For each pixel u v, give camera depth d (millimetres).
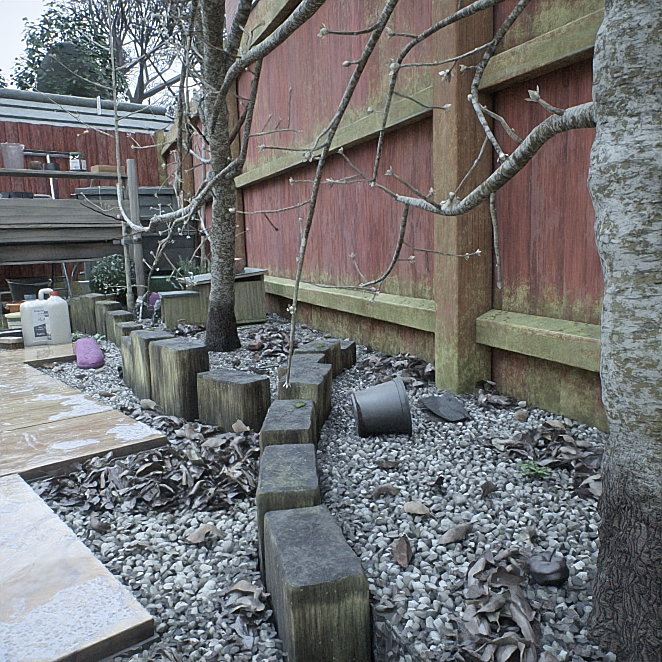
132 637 668
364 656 638
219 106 1552
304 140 2580
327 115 2317
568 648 568
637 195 504
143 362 1670
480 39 1355
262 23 1375
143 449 1297
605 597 562
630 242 510
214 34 1579
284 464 903
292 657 625
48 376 1972
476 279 1431
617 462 540
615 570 551
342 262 2304
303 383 1207
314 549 682
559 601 628
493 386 1492
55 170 3569
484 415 1294
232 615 708
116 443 1284
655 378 499
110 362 2317
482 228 1419
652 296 501
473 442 1126
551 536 765
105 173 3693
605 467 560
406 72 1748
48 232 3539
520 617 573
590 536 766
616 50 506
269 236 3194
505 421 1245
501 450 1058
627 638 538
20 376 1983
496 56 1295
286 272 2965
